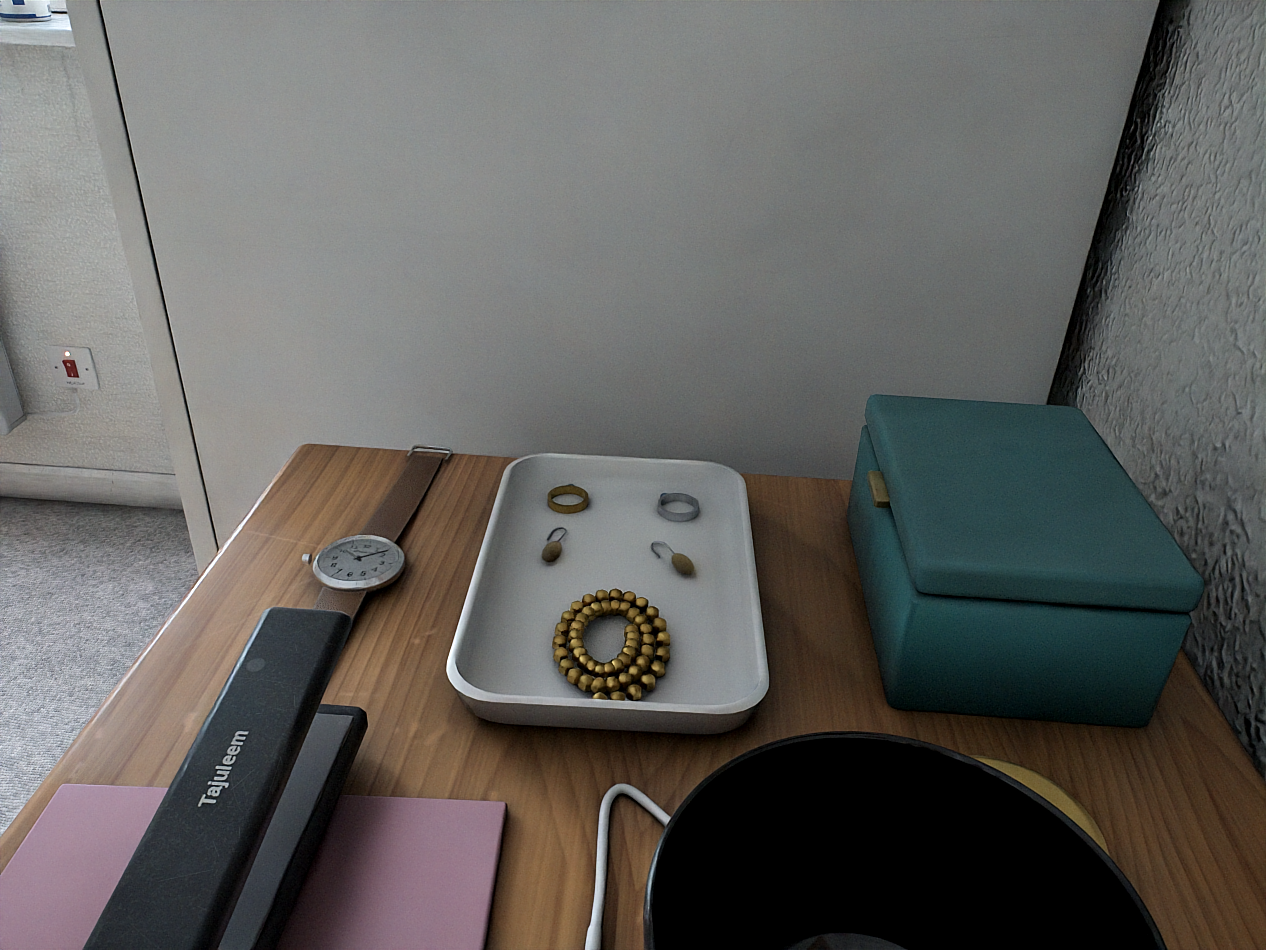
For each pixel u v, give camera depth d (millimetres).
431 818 320
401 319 612
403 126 552
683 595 426
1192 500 470
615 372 620
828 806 267
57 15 1635
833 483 524
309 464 520
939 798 259
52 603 1718
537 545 455
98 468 1971
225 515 698
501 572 431
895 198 553
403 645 399
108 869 299
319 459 525
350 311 612
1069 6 498
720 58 523
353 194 574
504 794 335
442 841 313
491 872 304
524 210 572
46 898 290
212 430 663
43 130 1633
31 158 1658
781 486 519
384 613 416
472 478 514
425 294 602
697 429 636
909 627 357
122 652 1617
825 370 609
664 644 393
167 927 233
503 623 406
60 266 1755
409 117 550
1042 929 246
